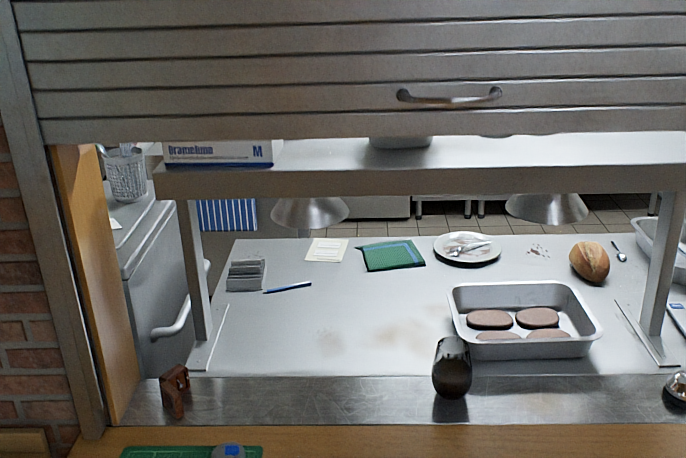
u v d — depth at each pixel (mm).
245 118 1021
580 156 1281
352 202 4325
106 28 971
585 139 1376
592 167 1243
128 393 1382
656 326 1526
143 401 1390
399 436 1273
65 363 1214
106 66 993
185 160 1294
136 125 1030
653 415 1304
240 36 969
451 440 1259
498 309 1671
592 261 1766
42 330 1234
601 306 1671
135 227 1535
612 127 1011
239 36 969
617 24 948
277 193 1282
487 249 1961
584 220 4334
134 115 1025
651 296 1516
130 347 1398
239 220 3060
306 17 956
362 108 1009
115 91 1009
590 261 1769
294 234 3144
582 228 4225
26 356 1261
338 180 1267
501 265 1884
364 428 1296
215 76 995
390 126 1020
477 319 1610
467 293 1667
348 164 1280
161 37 973
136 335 1498
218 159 1288
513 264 1887
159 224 1664
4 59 983
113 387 1302
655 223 1990
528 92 992
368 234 4241
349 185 1271
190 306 1682
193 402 1382
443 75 985
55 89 1012
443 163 1268
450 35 961
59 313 1169
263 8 952
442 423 1302
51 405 1308
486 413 1324
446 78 987
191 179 1275
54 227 1098
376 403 1362
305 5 949
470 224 4332
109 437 1295
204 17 959
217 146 1277
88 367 1217
